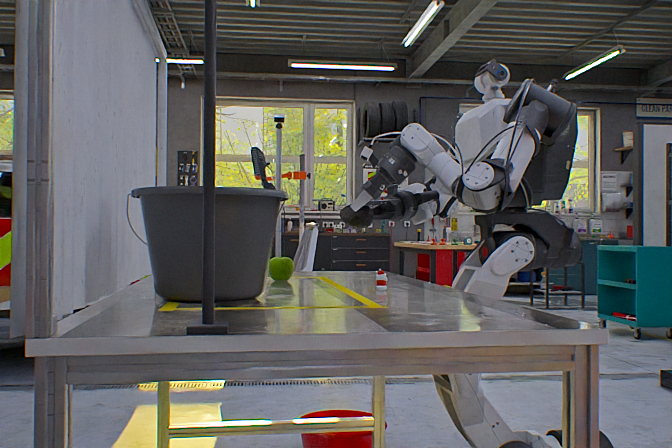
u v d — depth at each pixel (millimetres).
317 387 4053
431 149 1756
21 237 952
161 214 1374
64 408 943
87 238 1383
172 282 1388
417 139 1780
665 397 3858
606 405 3669
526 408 3595
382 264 9892
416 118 10388
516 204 1878
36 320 935
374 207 1897
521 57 10407
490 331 1032
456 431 3169
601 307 6604
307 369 997
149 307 1317
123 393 3872
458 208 10673
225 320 1130
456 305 1390
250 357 984
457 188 1670
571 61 10769
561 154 1887
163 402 2462
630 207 10720
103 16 1496
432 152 1756
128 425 3233
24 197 958
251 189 1367
